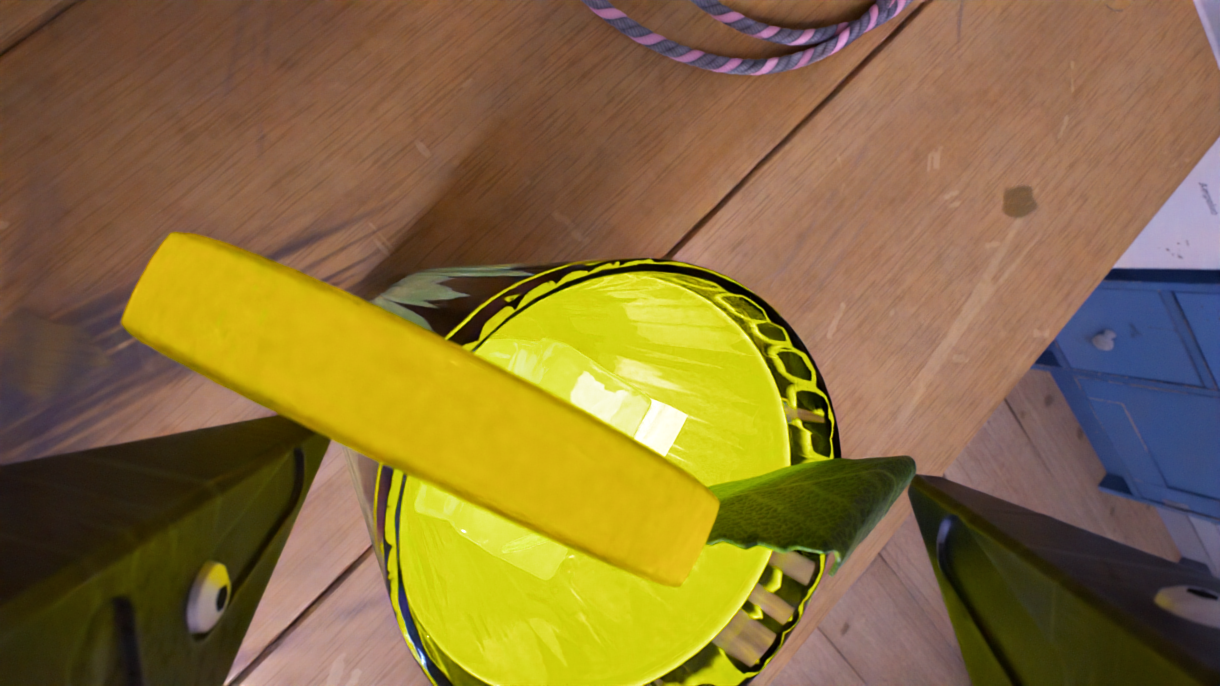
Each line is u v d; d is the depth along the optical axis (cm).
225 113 21.5
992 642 7.8
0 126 19.5
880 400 32.0
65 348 20.6
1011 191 33.6
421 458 5.8
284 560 23.4
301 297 6.0
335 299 6.0
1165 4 36.3
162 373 21.5
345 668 24.4
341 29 22.4
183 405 21.9
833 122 29.6
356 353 5.8
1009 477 164.2
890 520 32.9
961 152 32.3
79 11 19.9
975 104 32.3
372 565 24.4
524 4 24.4
